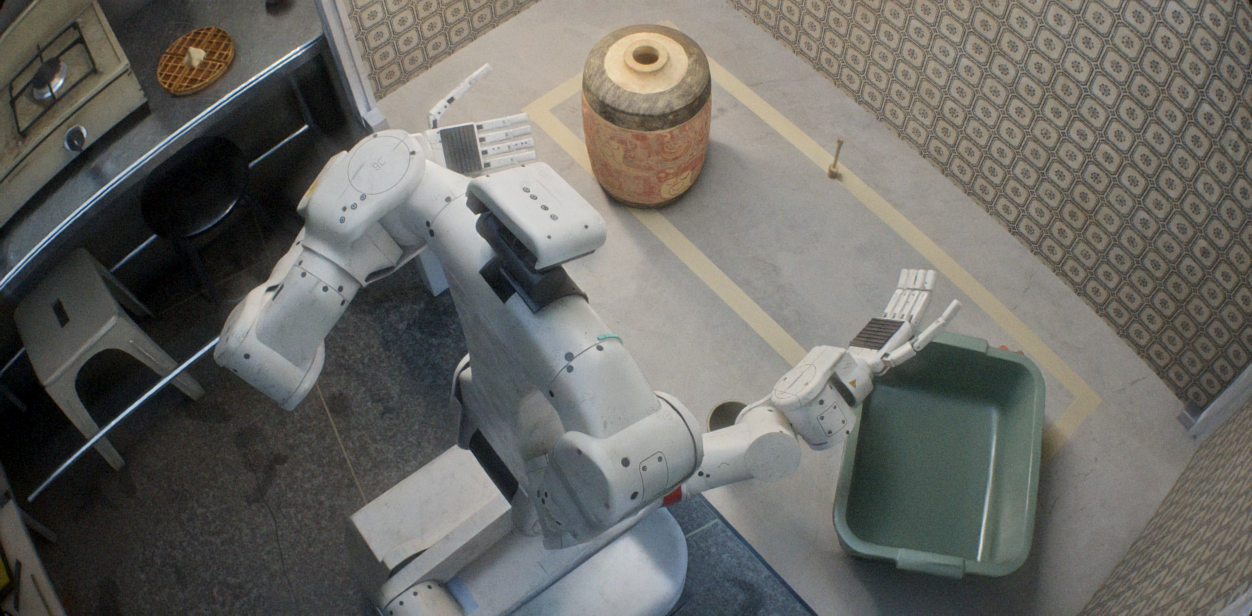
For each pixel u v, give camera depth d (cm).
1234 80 106.7
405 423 236.5
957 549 146.7
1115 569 141.3
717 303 169.0
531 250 95.2
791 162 183.1
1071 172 151.1
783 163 183.1
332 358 245.3
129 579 215.7
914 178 181.1
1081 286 165.8
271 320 111.9
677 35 159.4
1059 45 136.0
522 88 193.2
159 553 219.5
